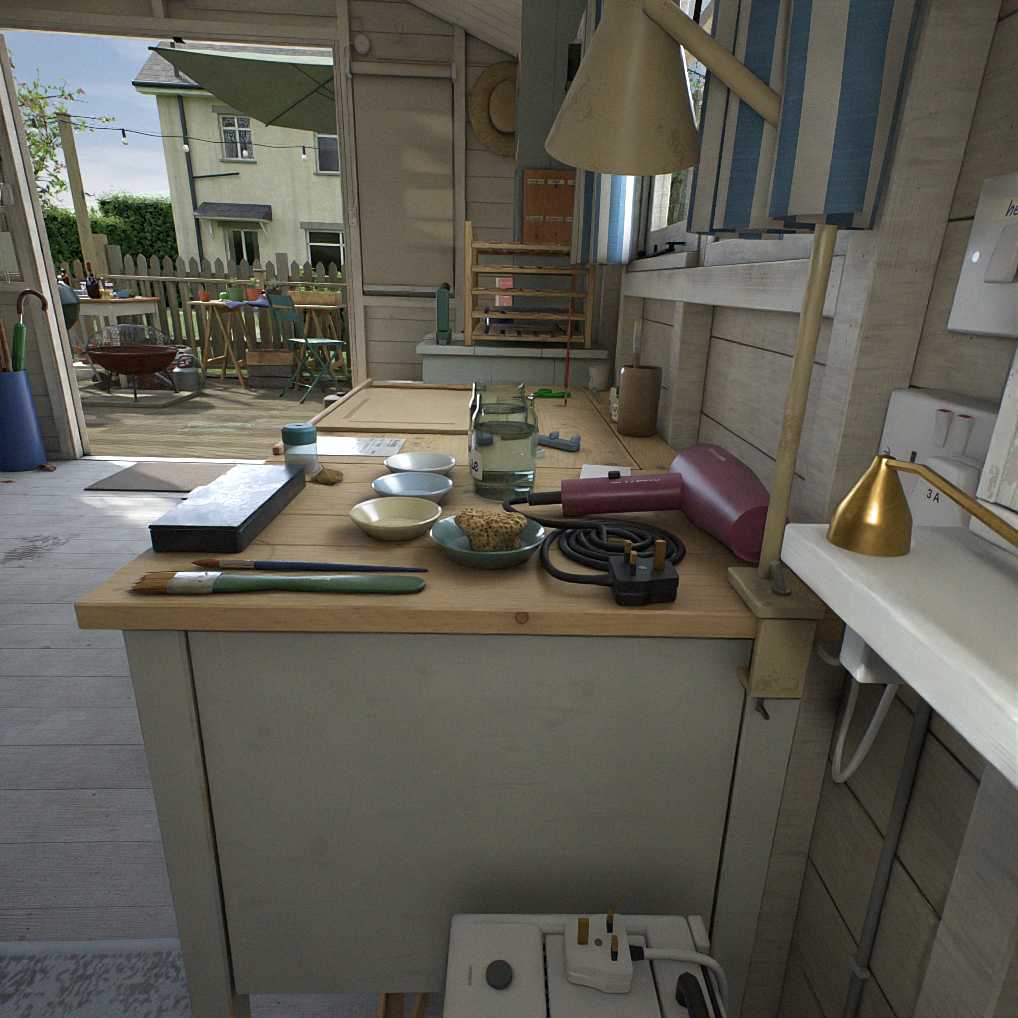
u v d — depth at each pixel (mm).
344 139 3112
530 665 530
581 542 595
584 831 585
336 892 603
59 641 1849
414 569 547
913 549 239
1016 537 175
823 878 617
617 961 506
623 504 663
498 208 3256
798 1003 667
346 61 2962
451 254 3261
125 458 3625
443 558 576
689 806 578
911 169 452
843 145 391
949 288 460
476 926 551
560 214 2043
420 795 570
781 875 653
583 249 1372
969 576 218
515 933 546
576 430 1095
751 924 618
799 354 468
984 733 156
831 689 585
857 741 562
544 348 1585
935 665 173
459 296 3343
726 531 554
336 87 3044
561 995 504
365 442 968
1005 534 178
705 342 974
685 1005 495
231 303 5668
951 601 200
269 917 611
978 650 172
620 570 508
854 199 395
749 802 571
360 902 607
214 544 571
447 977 513
